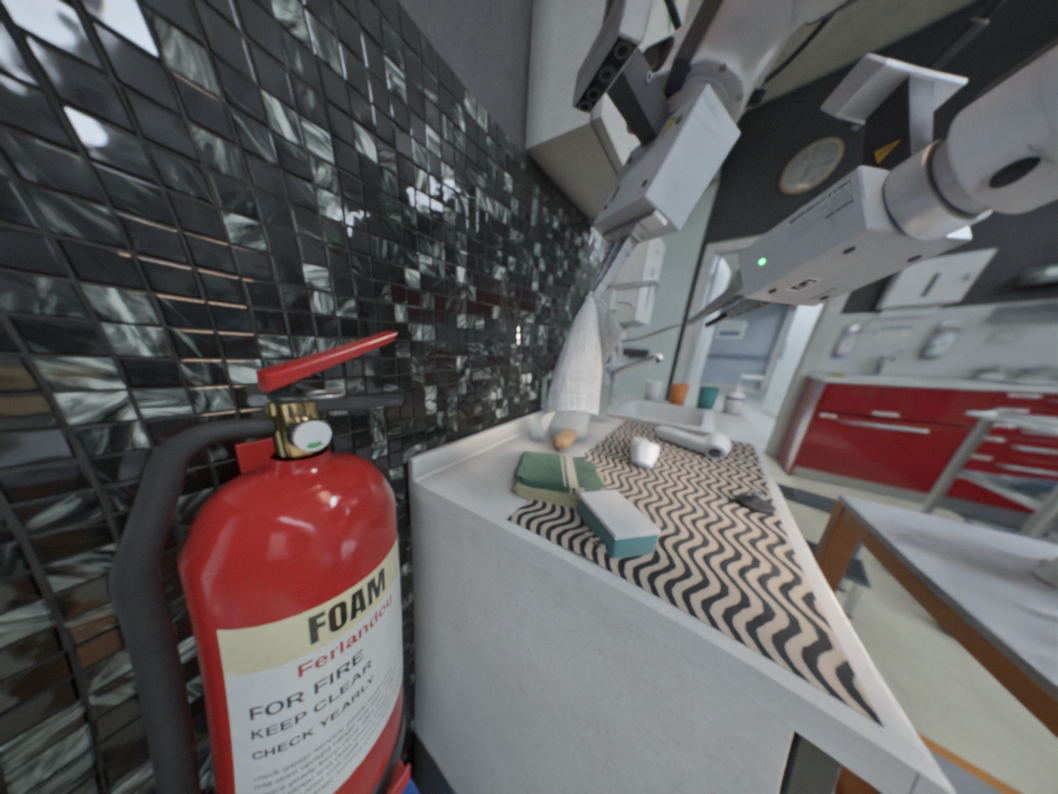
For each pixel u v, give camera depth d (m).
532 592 0.367
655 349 3.558
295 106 0.296
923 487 2.351
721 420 1.008
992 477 1.448
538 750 0.419
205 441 0.207
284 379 0.228
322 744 0.270
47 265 0.221
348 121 0.328
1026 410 2.114
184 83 0.250
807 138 2.681
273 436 0.239
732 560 0.348
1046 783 0.999
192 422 0.275
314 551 0.221
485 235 0.521
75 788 0.294
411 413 0.463
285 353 0.315
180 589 0.298
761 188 2.846
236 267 0.278
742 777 0.267
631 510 0.368
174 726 0.231
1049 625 0.480
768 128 2.782
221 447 0.292
